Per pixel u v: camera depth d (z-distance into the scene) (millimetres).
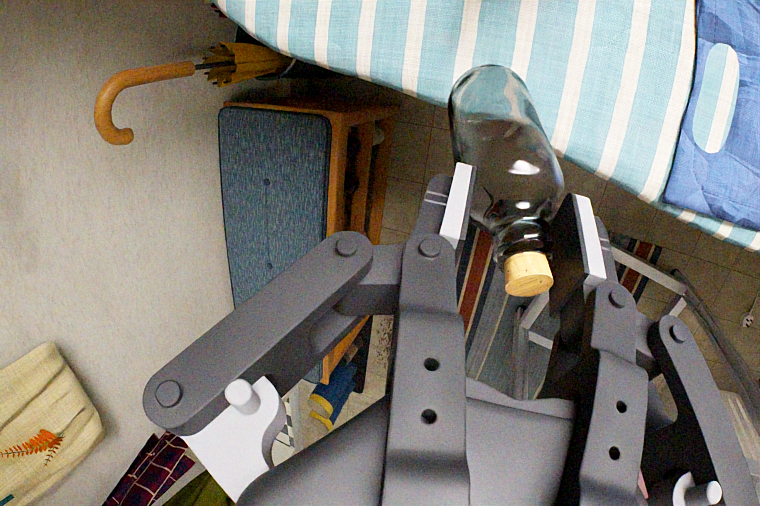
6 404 356
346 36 224
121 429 719
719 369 984
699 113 158
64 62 424
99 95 371
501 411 55
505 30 188
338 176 766
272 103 931
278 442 2369
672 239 922
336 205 797
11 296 423
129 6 501
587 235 88
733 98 143
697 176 169
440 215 95
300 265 74
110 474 675
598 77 178
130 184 654
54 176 476
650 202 197
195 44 698
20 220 425
